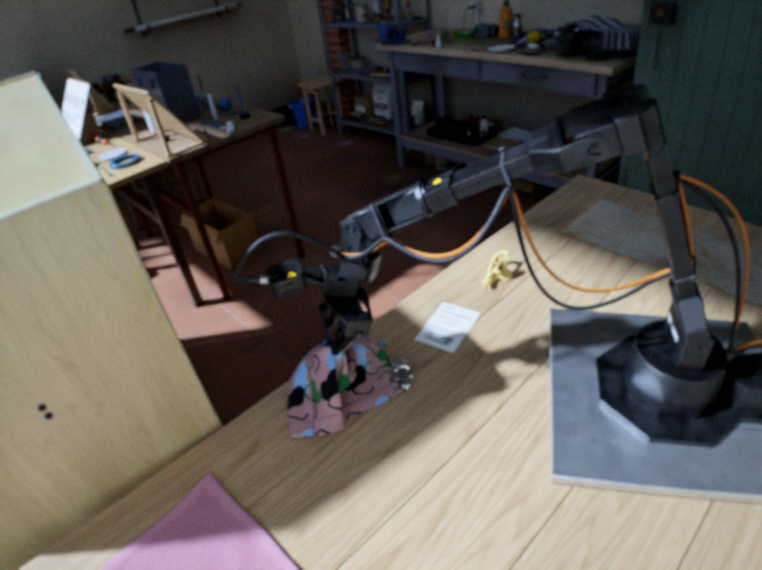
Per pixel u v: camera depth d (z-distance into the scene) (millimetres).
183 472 687
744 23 1719
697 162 2139
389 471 657
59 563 584
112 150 2137
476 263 1026
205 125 2289
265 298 2460
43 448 589
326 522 606
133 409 650
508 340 833
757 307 820
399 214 601
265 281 632
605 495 589
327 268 665
